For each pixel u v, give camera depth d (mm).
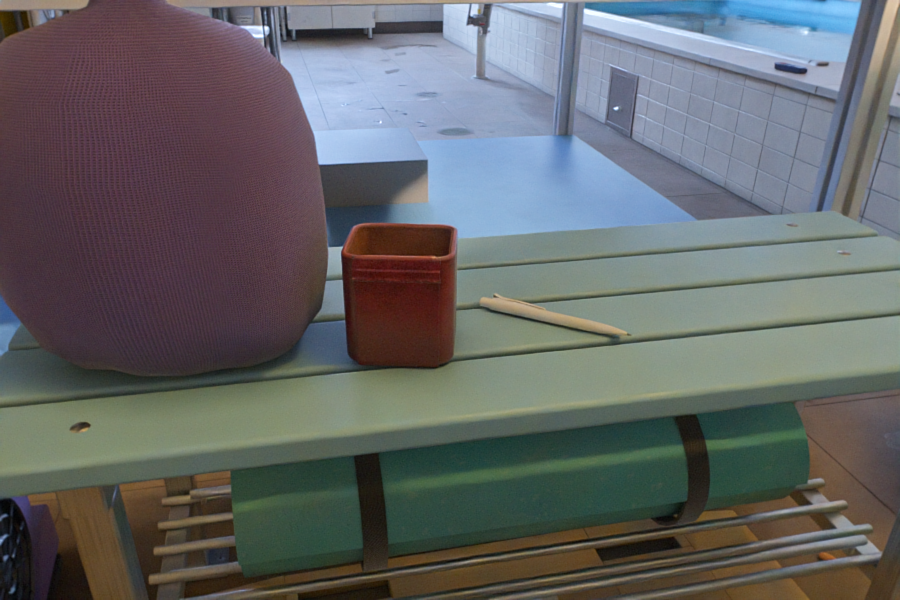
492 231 1526
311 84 4352
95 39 497
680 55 2695
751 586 968
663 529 875
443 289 590
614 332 669
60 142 494
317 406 574
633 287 770
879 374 625
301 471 732
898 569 798
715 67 2516
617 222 1573
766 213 2311
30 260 538
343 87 4266
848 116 1055
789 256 843
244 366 609
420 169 1653
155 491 1154
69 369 624
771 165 2280
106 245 521
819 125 2062
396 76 4601
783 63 2260
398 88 4244
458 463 754
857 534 875
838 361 634
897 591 806
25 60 498
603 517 806
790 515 902
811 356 642
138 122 495
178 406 574
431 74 4665
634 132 3132
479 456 759
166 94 498
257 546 713
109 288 537
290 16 6034
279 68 575
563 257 844
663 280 784
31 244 532
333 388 597
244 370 622
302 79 4506
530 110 3693
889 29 989
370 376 613
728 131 2482
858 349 653
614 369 623
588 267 815
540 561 1000
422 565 825
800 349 653
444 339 612
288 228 563
